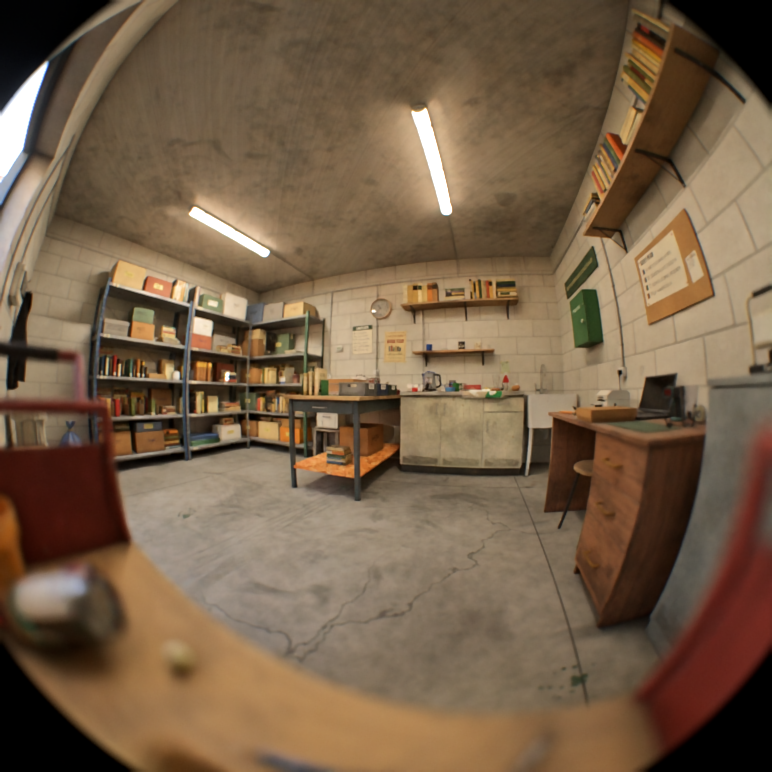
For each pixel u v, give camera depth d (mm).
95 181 867
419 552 1262
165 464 2272
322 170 1707
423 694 388
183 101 677
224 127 1039
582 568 754
